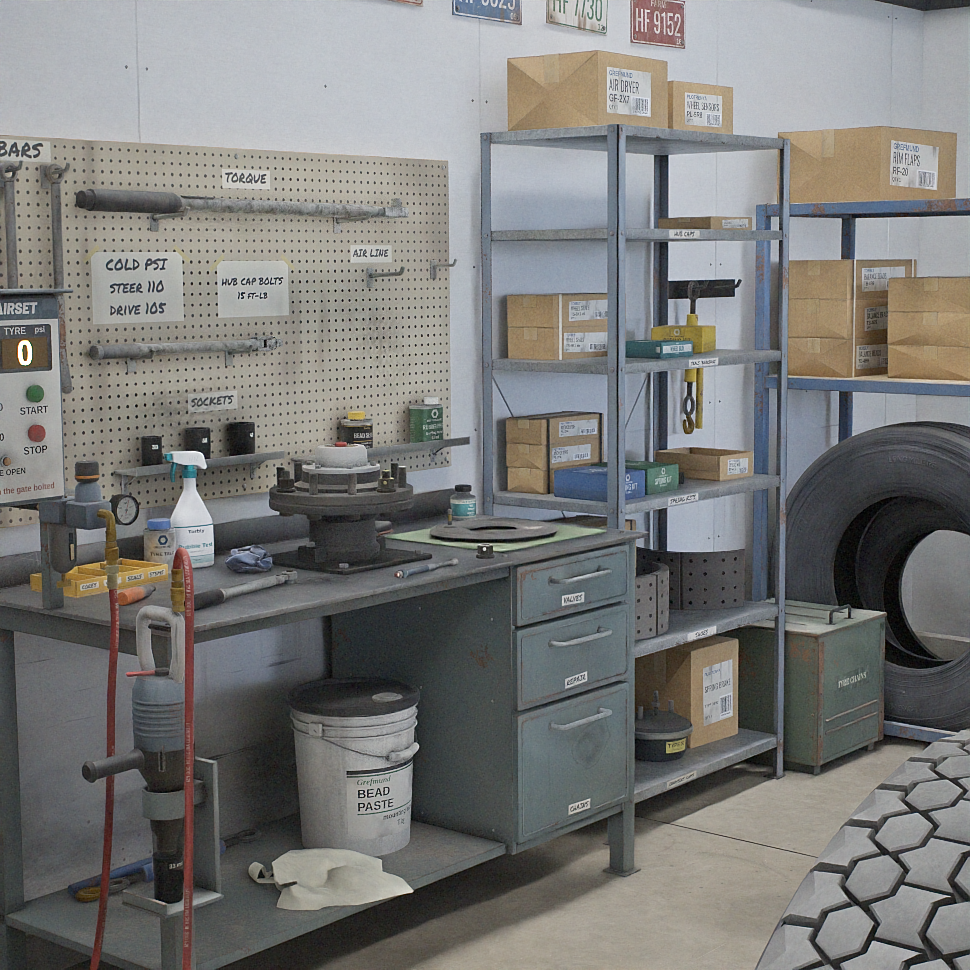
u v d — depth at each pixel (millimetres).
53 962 4136
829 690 5669
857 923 1625
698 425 5945
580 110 4892
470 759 4448
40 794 4100
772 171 6318
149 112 4204
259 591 3885
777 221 6366
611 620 4606
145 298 4199
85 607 3719
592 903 4555
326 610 3843
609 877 4746
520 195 5265
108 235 4105
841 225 6613
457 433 5123
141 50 4174
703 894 4613
